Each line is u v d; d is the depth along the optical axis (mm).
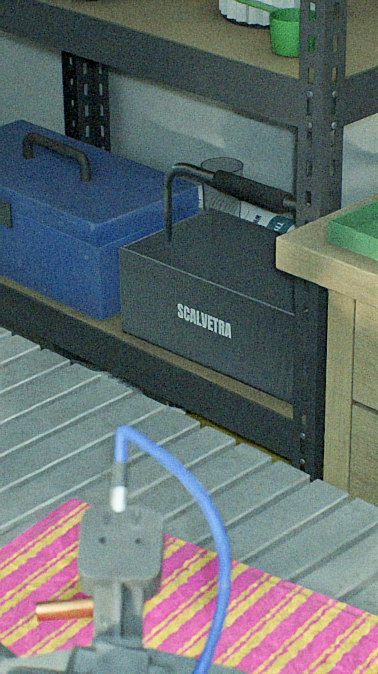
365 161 2651
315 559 1461
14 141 2720
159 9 2287
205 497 950
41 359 1782
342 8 1982
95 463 1601
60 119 3152
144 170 2606
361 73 2051
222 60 2112
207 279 2569
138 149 3024
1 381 1741
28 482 1586
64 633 1368
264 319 2258
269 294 2504
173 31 2202
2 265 2628
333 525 1506
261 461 1600
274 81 2061
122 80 2993
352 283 1832
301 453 2244
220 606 924
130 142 3033
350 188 2693
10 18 2381
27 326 2599
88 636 1364
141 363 2429
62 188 2548
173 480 1588
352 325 1913
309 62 2005
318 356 2165
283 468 1589
